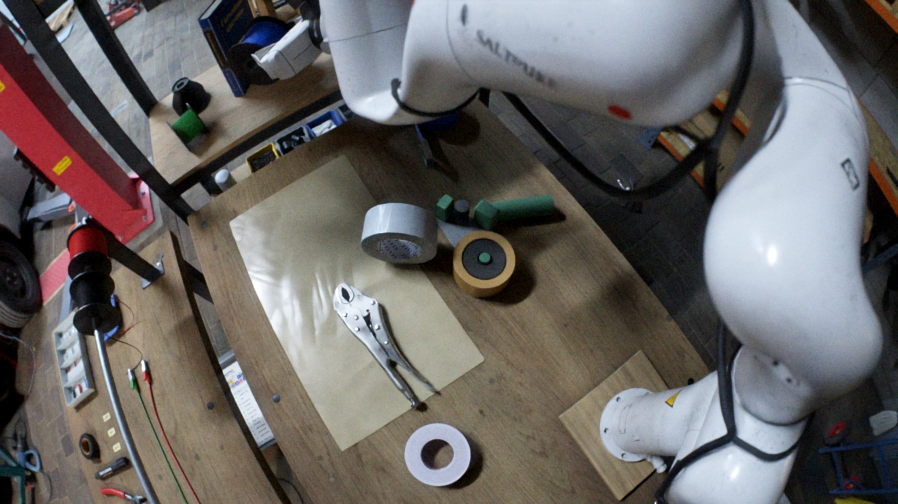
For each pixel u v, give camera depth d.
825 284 0.093
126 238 1.611
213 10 0.573
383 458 0.560
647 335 0.647
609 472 0.539
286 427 0.571
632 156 1.876
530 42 0.145
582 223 0.735
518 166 0.784
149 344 0.610
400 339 0.639
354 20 0.277
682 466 0.234
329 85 0.782
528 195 0.757
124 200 1.527
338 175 0.767
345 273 0.683
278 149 1.204
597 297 0.676
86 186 1.279
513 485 0.546
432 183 0.763
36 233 1.629
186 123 0.663
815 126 0.118
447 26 0.178
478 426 0.585
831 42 0.963
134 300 0.644
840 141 0.111
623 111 0.140
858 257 0.096
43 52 0.274
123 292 0.649
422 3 0.186
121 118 2.016
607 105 0.144
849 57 0.913
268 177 0.766
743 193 0.129
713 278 0.138
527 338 0.645
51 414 1.178
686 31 0.103
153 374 0.586
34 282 1.402
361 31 0.283
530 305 0.668
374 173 0.771
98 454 0.497
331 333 0.639
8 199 1.304
